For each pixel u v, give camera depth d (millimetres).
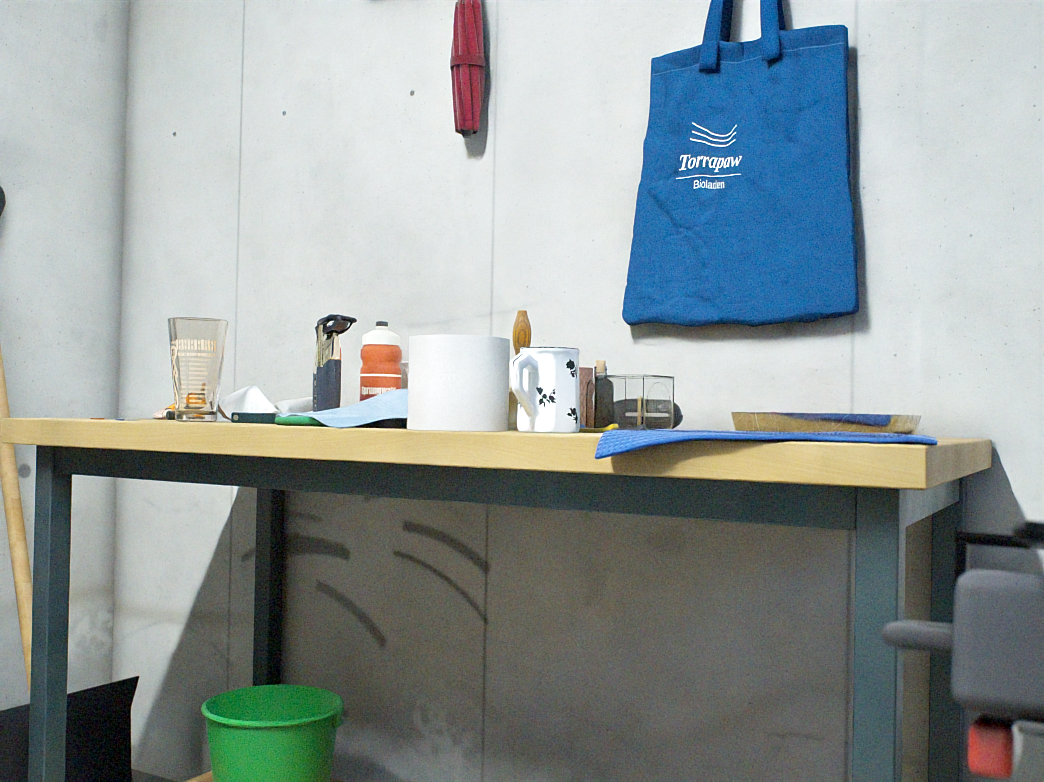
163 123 2272
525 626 1782
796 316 1521
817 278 1504
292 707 1798
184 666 2197
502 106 1832
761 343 1586
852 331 1518
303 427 1286
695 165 1597
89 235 2253
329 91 2034
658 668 1657
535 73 1799
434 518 1883
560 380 1197
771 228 1539
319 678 2010
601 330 1723
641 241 1645
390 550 1931
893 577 967
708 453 1020
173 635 2216
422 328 1907
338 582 1992
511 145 1820
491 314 1832
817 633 1532
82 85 2234
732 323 1578
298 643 2039
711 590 1616
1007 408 1411
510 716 1792
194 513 2193
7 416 1932
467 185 1865
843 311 1485
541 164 1789
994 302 1422
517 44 1819
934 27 1470
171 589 2223
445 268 1884
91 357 2260
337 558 1994
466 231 1863
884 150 1501
